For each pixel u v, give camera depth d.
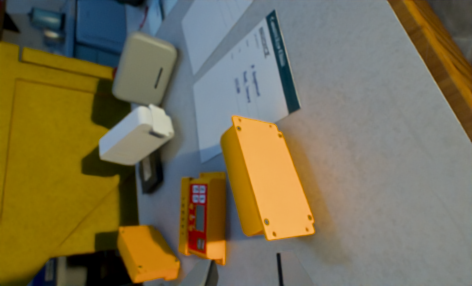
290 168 0.323
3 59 0.751
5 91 0.733
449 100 0.221
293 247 0.318
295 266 0.122
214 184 0.411
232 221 0.403
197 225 0.419
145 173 0.616
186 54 0.564
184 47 0.574
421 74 0.237
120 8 2.486
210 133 0.467
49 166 0.758
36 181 0.730
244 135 0.304
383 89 0.260
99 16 2.302
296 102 0.336
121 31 2.376
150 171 0.598
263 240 0.354
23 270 0.664
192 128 0.515
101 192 0.821
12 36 2.346
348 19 0.295
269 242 0.346
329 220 0.288
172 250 0.524
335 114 0.295
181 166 0.531
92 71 0.894
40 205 0.721
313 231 0.292
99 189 0.820
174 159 0.555
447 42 0.693
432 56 0.233
